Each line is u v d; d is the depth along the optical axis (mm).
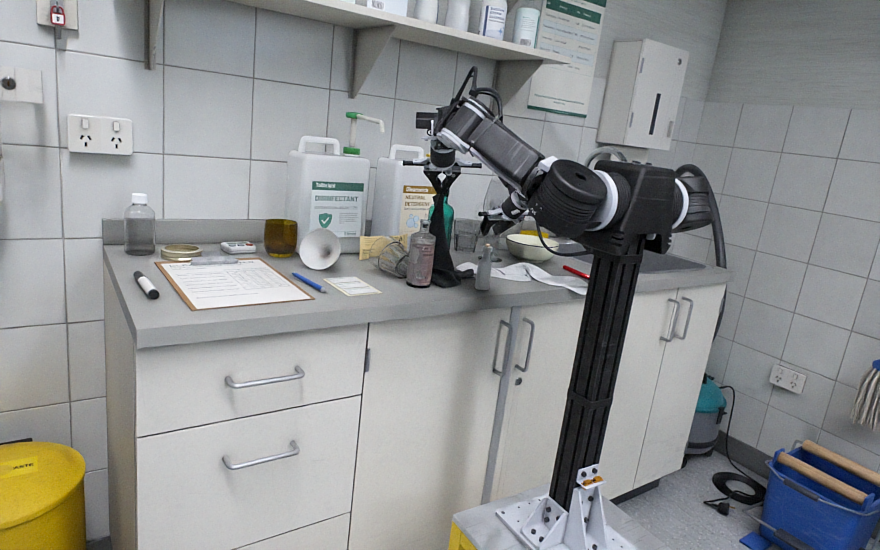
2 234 1209
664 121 2158
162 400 957
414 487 1352
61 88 1201
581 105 2081
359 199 1475
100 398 1408
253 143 1456
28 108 1179
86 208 1284
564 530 1131
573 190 868
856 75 2049
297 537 1194
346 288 1210
